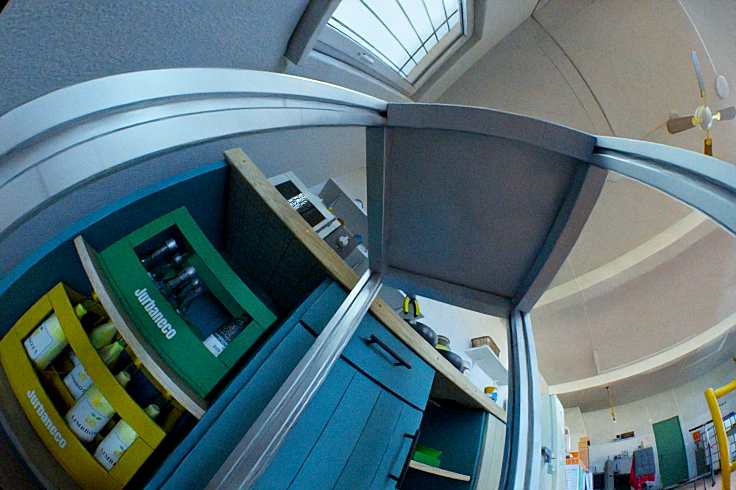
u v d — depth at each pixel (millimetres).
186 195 377
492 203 294
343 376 373
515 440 160
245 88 77
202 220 509
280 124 109
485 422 586
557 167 215
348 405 343
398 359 437
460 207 324
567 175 212
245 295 398
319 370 256
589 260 1731
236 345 336
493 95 1422
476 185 291
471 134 251
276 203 462
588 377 2586
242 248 695
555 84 1079
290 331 356
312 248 474
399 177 342
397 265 461
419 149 299
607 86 800
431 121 236
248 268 779
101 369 126
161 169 319
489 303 364
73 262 138
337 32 424
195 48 178
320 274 529
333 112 153
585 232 1623
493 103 1467
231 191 515
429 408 827
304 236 474
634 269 1261
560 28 731
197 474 122
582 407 3175
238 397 234
